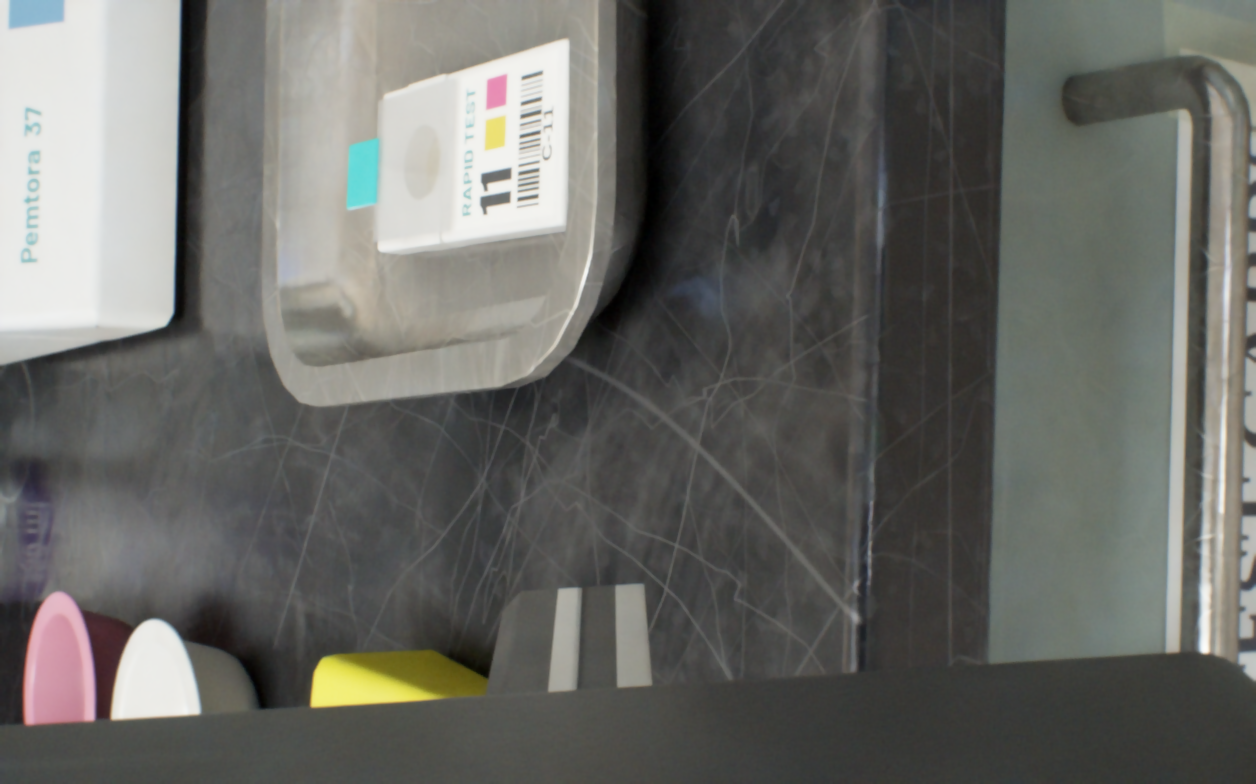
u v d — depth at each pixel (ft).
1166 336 1.135
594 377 1.028
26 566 1.922
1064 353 1.076
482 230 1.072
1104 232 1.099
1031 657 1.058
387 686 1.065
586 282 0.916
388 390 1.087
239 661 1.411
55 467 1.854
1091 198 1.092
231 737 0.379
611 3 0.921
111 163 1.532
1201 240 0.988
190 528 1.535
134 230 1.540
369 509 1.256
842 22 0.863
